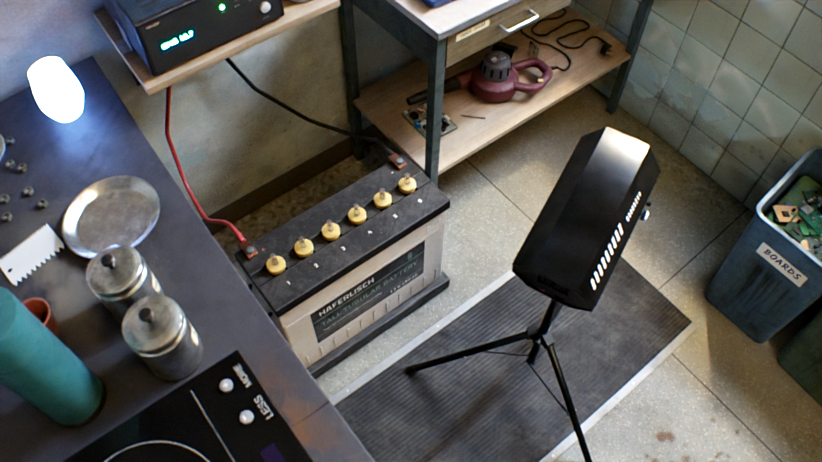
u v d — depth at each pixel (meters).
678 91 2.133
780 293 1.639
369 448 1.670
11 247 1.044
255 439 0.798
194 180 1.846
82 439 0.854
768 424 1.688
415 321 1.891
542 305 1.919
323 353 1.738
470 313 1.905
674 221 2.101
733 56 1.871
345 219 1.562
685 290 1.947
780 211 1.660
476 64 2.107
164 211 1.088
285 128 1.950
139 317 0.814
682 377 1.779
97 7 1.292
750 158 2.017
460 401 1.746
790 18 1.641
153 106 1.571
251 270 1.477
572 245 1.056
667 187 2.187
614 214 1.067
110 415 0.876
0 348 0.656
